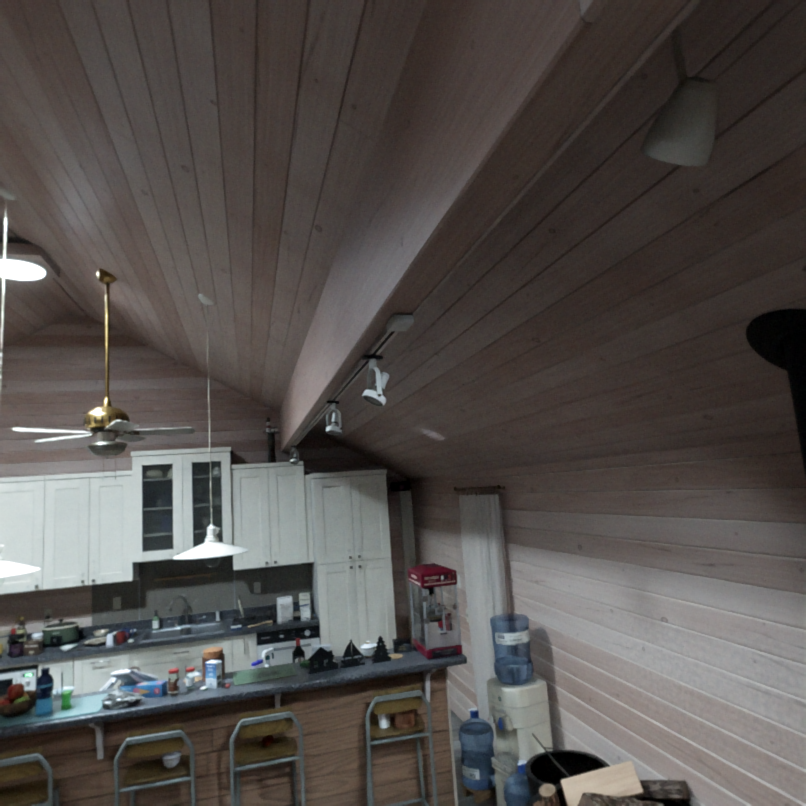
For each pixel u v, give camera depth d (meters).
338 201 1.930
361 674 3.356
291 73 1.473
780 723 2.105
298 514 6.136
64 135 2.397
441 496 5.721
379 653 3.558
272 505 6.083
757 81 0.990
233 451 6.406
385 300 1.527
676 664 2.610
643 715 2.847
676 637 2.605
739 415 2.054
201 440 6.339
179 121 1.911
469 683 5.127
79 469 5.990
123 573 5.629
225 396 6.478
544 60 0.705
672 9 0.622
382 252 1.542
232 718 3.399
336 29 1.284
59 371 6.089
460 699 5.363
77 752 3.180
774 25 0.903
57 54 1.867
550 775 3.225
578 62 0.692
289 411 5.014
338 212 1.995
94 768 3.187
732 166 1.161
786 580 2.061
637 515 2.863
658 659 2.725
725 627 2.333
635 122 1.166
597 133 1.231
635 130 1.185
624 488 2.933
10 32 1.871
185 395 6.371
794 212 1.196
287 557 6.039
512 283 1.919
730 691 2.318
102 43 1.708
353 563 5.935
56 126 2.353
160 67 1.690
